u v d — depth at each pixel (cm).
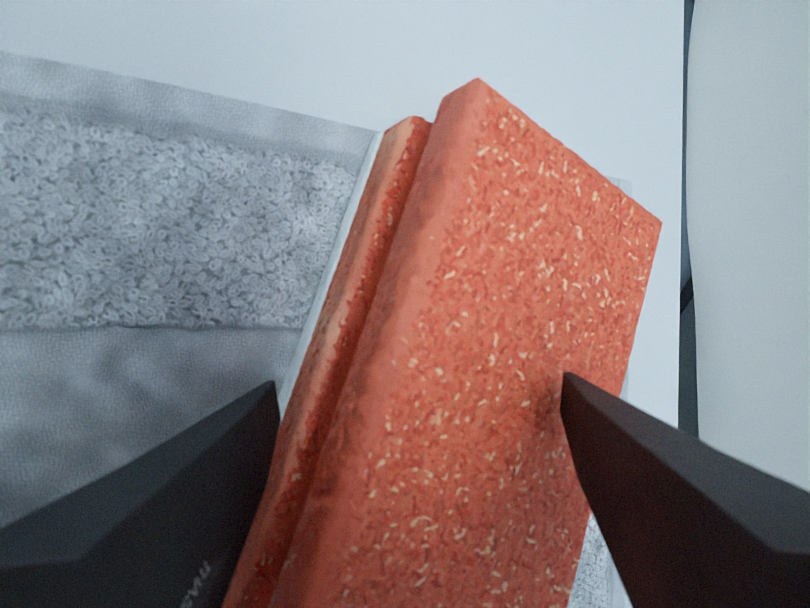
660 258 21.4
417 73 14.9
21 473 9.9
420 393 9.3
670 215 21.7
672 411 22.1
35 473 10.0
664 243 21.5
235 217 11.9
